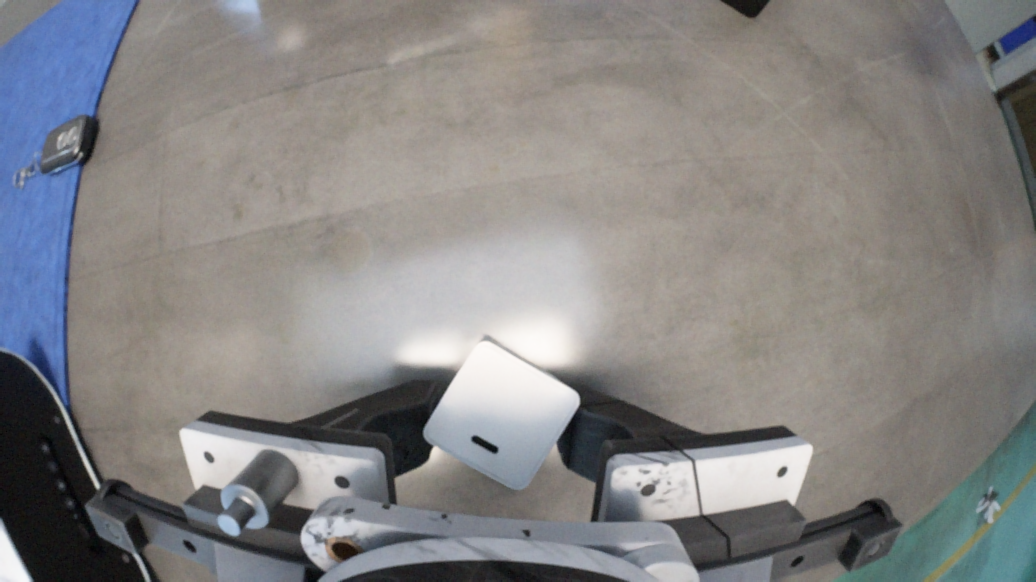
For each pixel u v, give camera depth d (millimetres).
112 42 182
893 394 176
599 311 176
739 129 189
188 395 164
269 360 168
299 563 58
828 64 200
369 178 179
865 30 208
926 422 174
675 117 188
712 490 67
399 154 181
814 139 191
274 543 59
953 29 226
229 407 164
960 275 188
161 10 189
